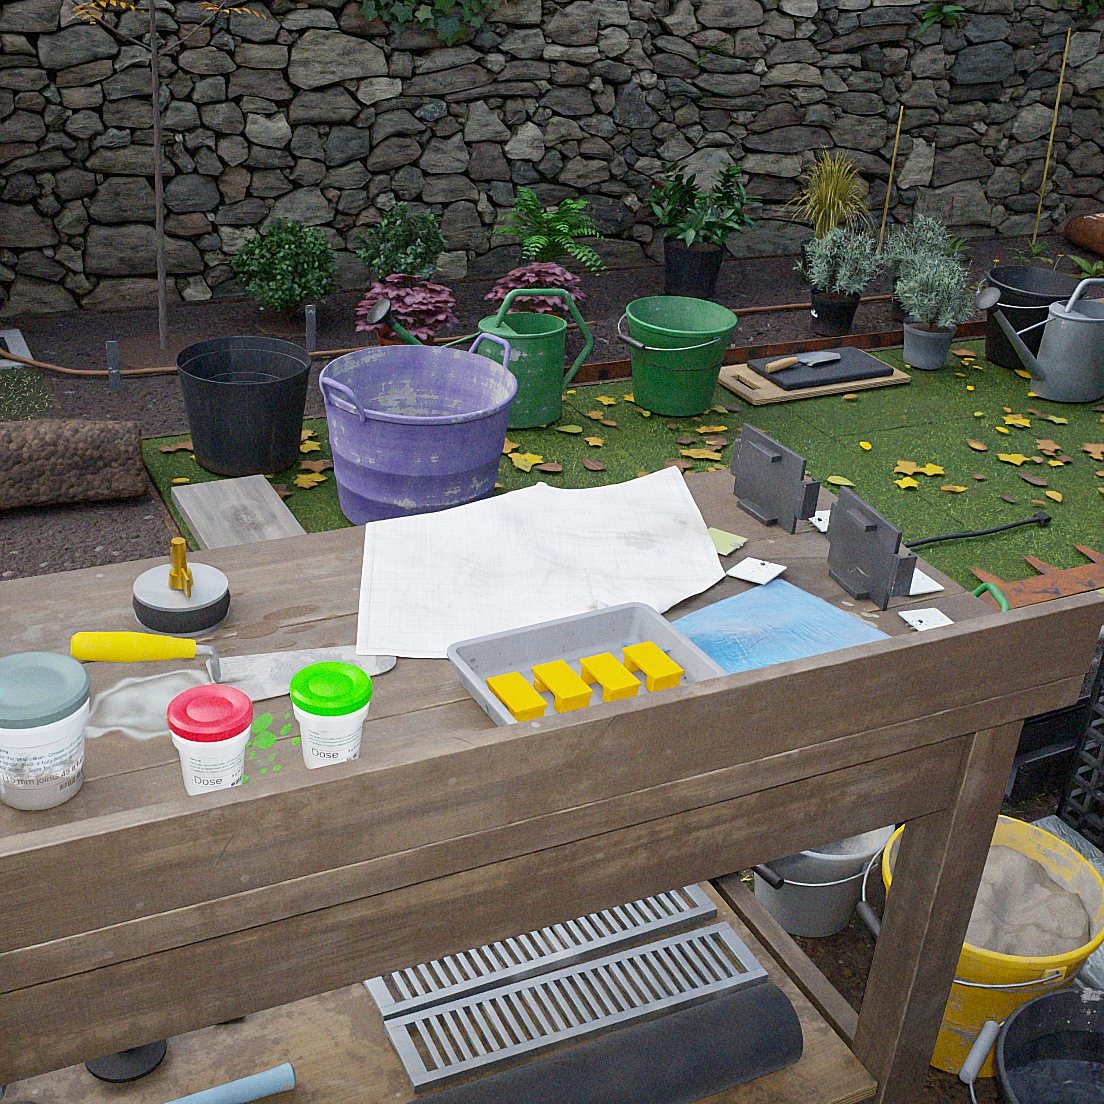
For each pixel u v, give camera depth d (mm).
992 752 1538
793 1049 1729
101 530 3328
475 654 1398
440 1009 1801
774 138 5498
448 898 1282
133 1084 1683
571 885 1348
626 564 1637
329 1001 1820
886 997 1725
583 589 1564
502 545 1637
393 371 3546
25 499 3336
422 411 3596
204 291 4729
